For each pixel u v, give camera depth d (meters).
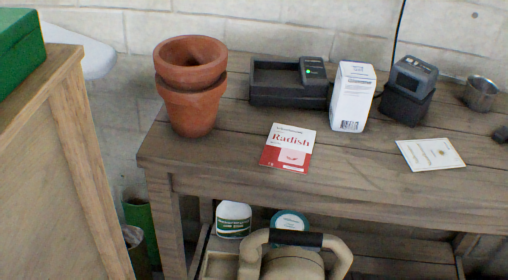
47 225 0.615
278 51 0.961
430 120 0.808
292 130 0.751
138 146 1.229
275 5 0.887
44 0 0.944
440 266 1.220
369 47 0.919
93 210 0.734
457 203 0.648
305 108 0.812
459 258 1.265
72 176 0.680
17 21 0.443
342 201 0.709
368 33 0.897
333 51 0.940
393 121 0.800
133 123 1.172
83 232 0.752
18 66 0.459
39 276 0.598
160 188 0.736
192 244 1.500
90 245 0.789
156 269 1.389
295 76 0.838
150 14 0.941
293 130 0.751
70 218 0.693
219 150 0.703
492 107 0.867
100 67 0.743
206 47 0.692
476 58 0.887
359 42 0.915
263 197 0.730
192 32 0.959
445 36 0.868
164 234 0.828
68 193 0.677
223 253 1.105
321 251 1.251
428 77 0.717
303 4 0.876
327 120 0.784
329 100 0.835
